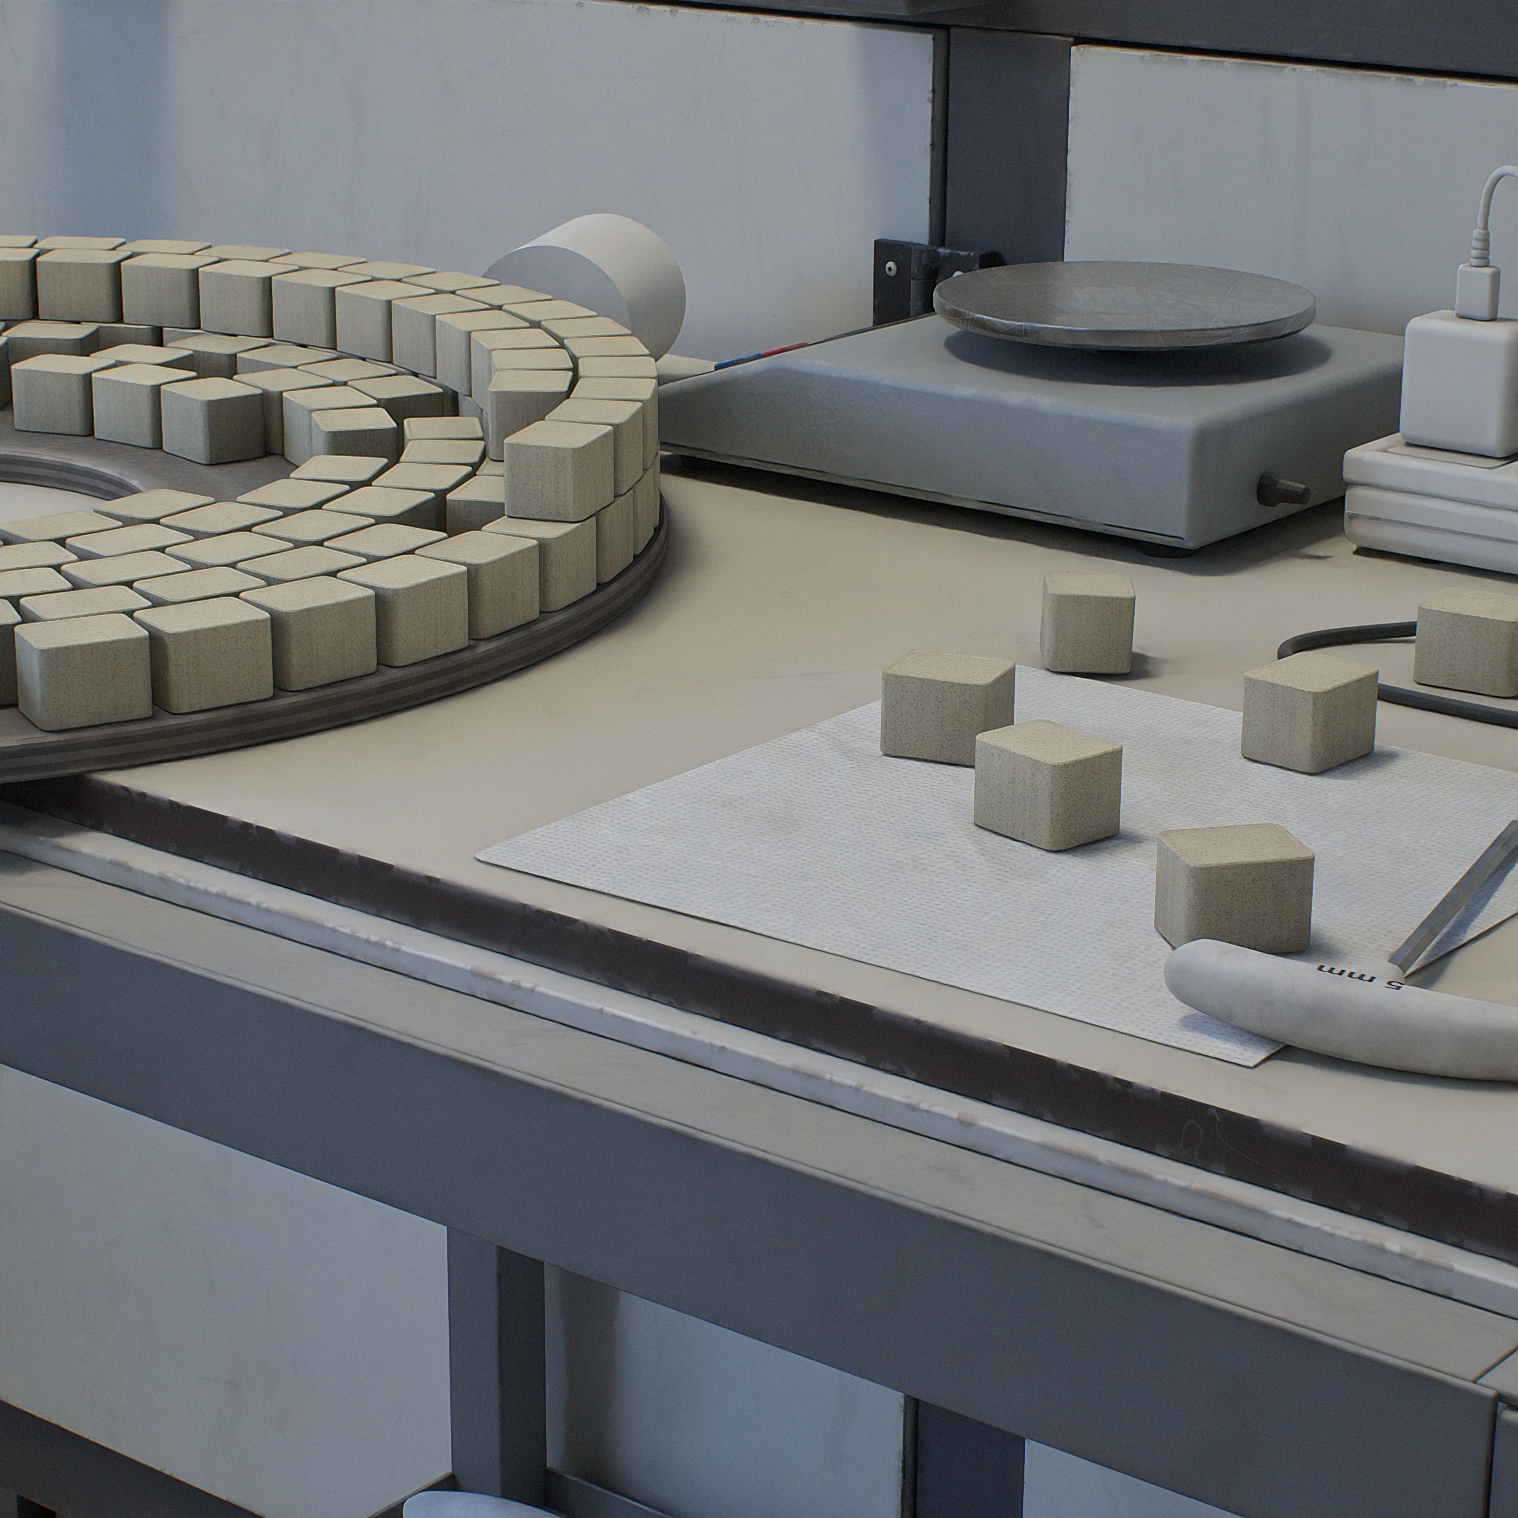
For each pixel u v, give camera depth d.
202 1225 1.938
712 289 1.570
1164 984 0.845
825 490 1.316
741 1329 0.829
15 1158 2.027
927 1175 0.803
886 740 1.007
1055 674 1.087
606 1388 1.773
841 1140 0.821
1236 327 1.243
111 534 1.103
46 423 1.340
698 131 1.555
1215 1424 0.750
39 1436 2.085
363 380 1.320
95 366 1.342
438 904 0.918
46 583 1.047
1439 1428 0.716
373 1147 0.893
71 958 0.949
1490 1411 0.708
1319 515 1.285
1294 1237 0.766
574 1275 1.769
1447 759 1.011
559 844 0.937
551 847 0.934
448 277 1.387
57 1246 2.022
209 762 1.005
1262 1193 0.776
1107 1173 0.793
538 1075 0.856
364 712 1.041
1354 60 1.361
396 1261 1.847
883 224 1.506
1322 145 1.370
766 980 0.854
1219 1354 0.745
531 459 1.117
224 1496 1.981
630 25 1.564
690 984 0.870
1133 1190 0.789
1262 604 1.171
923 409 1.254
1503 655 1.067
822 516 1.279
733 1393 1.720
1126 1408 0.764
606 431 1.132
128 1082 0.946
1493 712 1.045
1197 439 1.190
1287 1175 0.773
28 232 1.838
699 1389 1.733
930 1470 1.661
